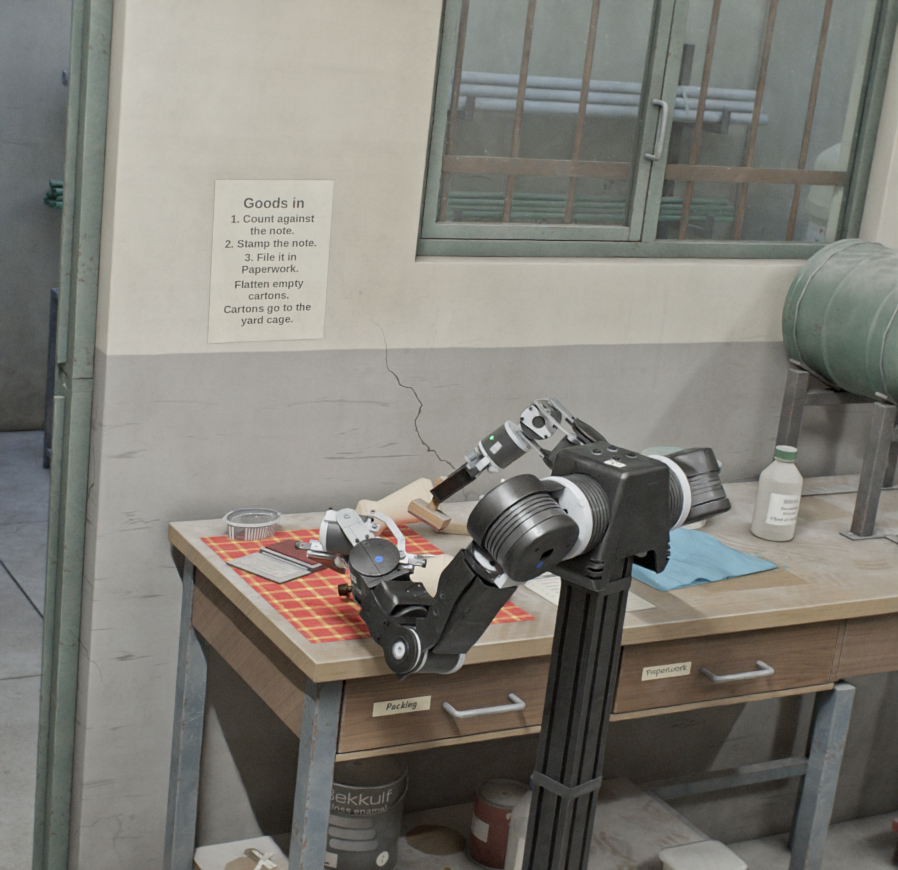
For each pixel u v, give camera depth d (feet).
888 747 12.570
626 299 10.234
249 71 8.698
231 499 9.393
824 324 10.305
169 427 9.088
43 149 18.927
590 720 7.118
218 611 8.824
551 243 10.061
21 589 15.297
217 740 9.824
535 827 7.354
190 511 9.298
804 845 9.685
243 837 10.114
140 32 8.376
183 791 9.469
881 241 11.044
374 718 7.964
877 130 10.961
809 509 10.587
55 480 9.191
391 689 7.959
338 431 9.580
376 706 7.947
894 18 10.751
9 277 19.183
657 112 10.139
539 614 8.437
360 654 7.743
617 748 11.305
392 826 9.592
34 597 15.107
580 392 10.283
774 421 11.081
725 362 10.740
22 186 18.942
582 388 10.281
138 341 8.859
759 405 10.980
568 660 7.067
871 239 11.065
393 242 9.381
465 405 9.925
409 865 9.832
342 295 9.333
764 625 8.829
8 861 10.916
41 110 18.787
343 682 7.842
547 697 7.176
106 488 9.025
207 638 8.978
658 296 10.339
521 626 8.262
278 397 9.339
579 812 7.254
